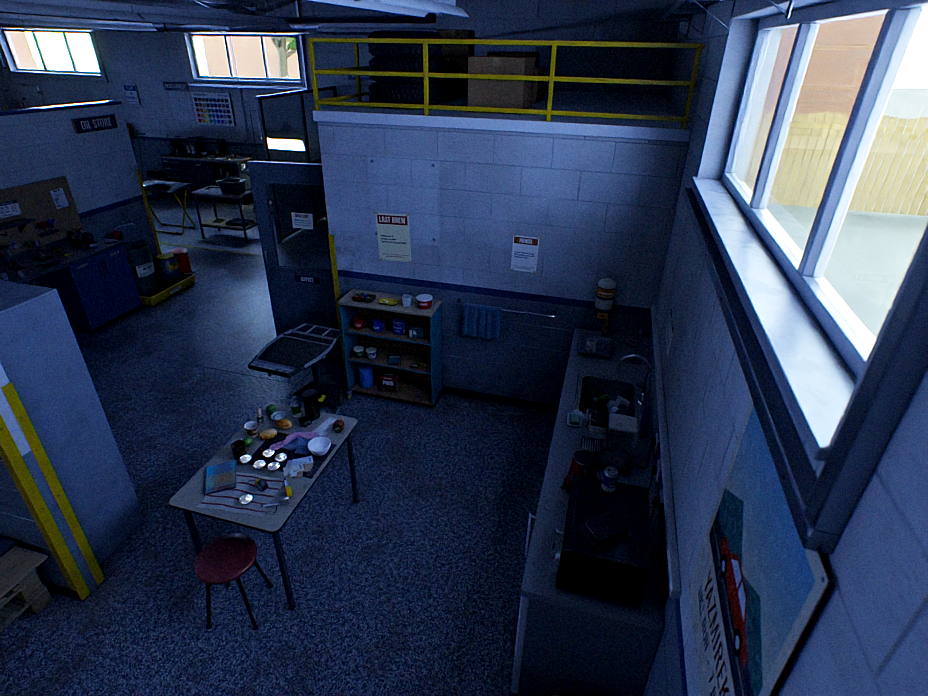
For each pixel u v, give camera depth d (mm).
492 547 3583
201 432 4582
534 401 4913
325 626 3073
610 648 2323
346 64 9577
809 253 1578
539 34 6302
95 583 3264
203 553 2966
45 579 3201
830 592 921
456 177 4148
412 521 3769
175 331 6164
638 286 4154
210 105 10628
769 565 1156
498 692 2773
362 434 4600
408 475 4172
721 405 1810
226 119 10674
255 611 3147
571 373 3840
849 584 866
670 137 3596
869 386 800
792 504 1009
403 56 4135
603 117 3670
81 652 2926
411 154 4160
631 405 3637
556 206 4042
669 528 2231
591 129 3708
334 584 3315
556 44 3540
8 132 5456
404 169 4232
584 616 2271
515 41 3598
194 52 10385
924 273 707
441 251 4475
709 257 2129
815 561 954
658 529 2604
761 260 1863
